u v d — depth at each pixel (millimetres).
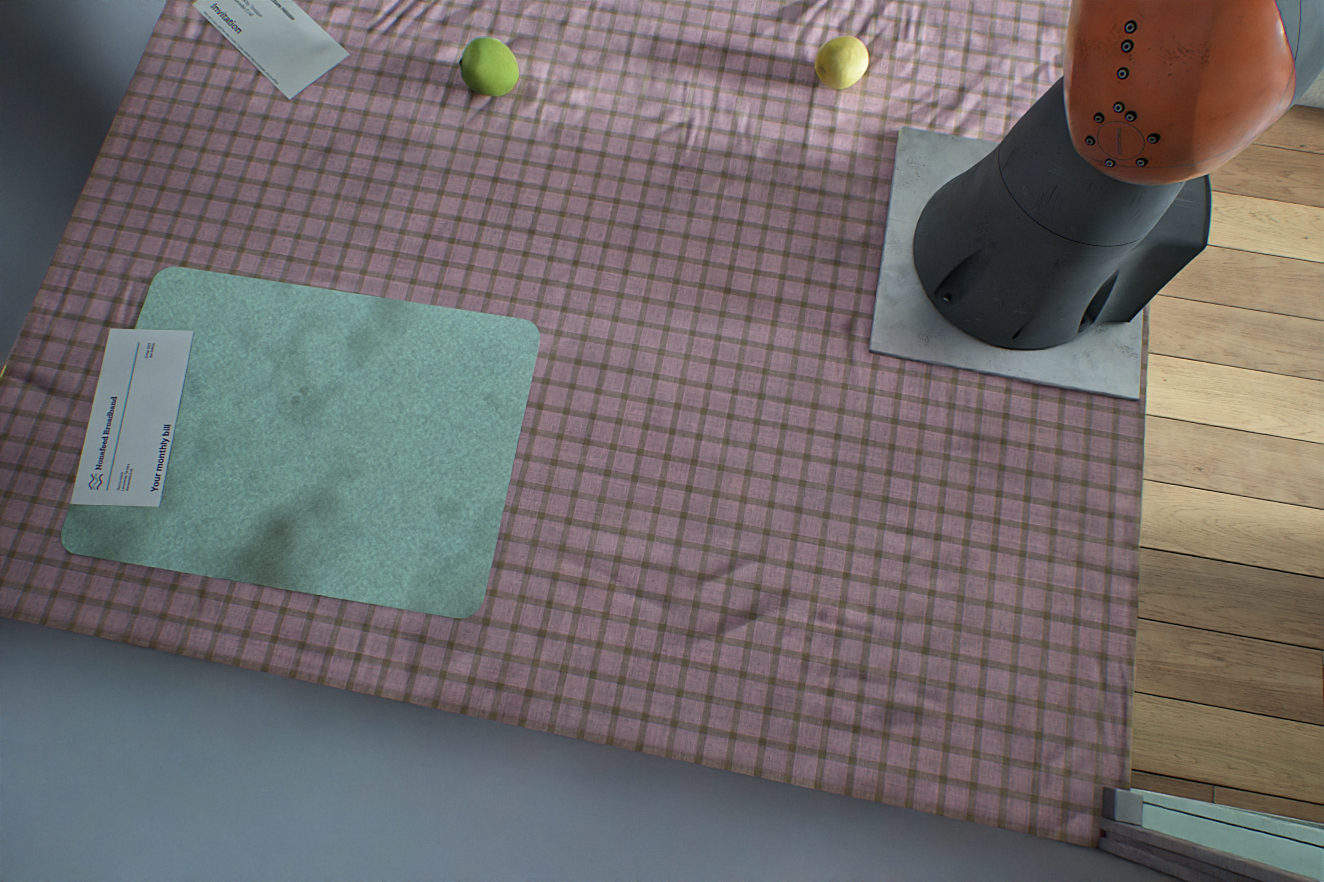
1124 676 874
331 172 1038
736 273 1001
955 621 889
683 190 1032
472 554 905
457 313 983
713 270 1002
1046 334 940
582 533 914
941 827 723
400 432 943
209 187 1032
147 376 959
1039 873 558
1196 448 1758
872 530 916
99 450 935
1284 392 1792
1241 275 1868
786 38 1094
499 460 934
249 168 1040
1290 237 1894
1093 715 863
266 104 1065
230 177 1036
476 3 1109
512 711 863
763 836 474
